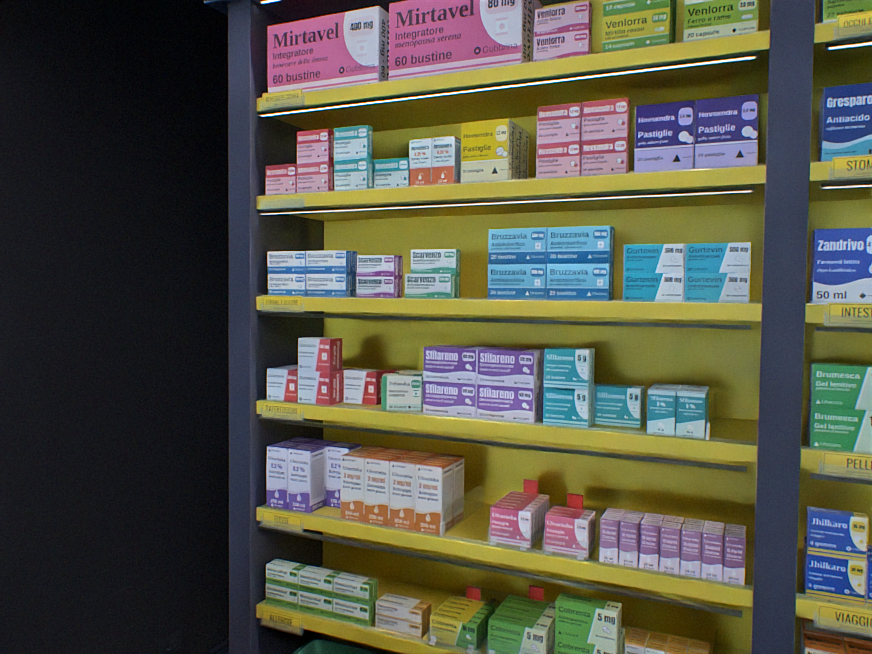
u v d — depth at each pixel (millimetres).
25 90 2352
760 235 1437
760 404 1176
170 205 2938
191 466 3088
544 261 1361
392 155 1781
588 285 1328
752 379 1452
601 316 1301
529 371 1382
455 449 1736
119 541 2750
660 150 1265
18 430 2362
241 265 1619
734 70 1283
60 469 2509
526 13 1388
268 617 1624
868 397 1145
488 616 1506
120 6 2686
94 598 2653
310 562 1858
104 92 2632
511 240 1387
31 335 2395
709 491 1494
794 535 1161
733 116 1214
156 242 2876
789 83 1142
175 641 3020
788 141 1146
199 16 3058
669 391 1273
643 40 1271
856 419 1153
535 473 1653
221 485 3265
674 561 1279
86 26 2555
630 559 1312
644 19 1269
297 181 1594
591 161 1318
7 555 2340
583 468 1605
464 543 1431
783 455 1164
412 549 1795
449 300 1427
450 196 1418
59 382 2496
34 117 2383
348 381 1619
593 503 1598
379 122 1699
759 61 1233
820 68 1266
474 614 1493
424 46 1451
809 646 1199
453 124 1709
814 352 1403
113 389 2705
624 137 1291
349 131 1533
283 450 1635
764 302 1168
